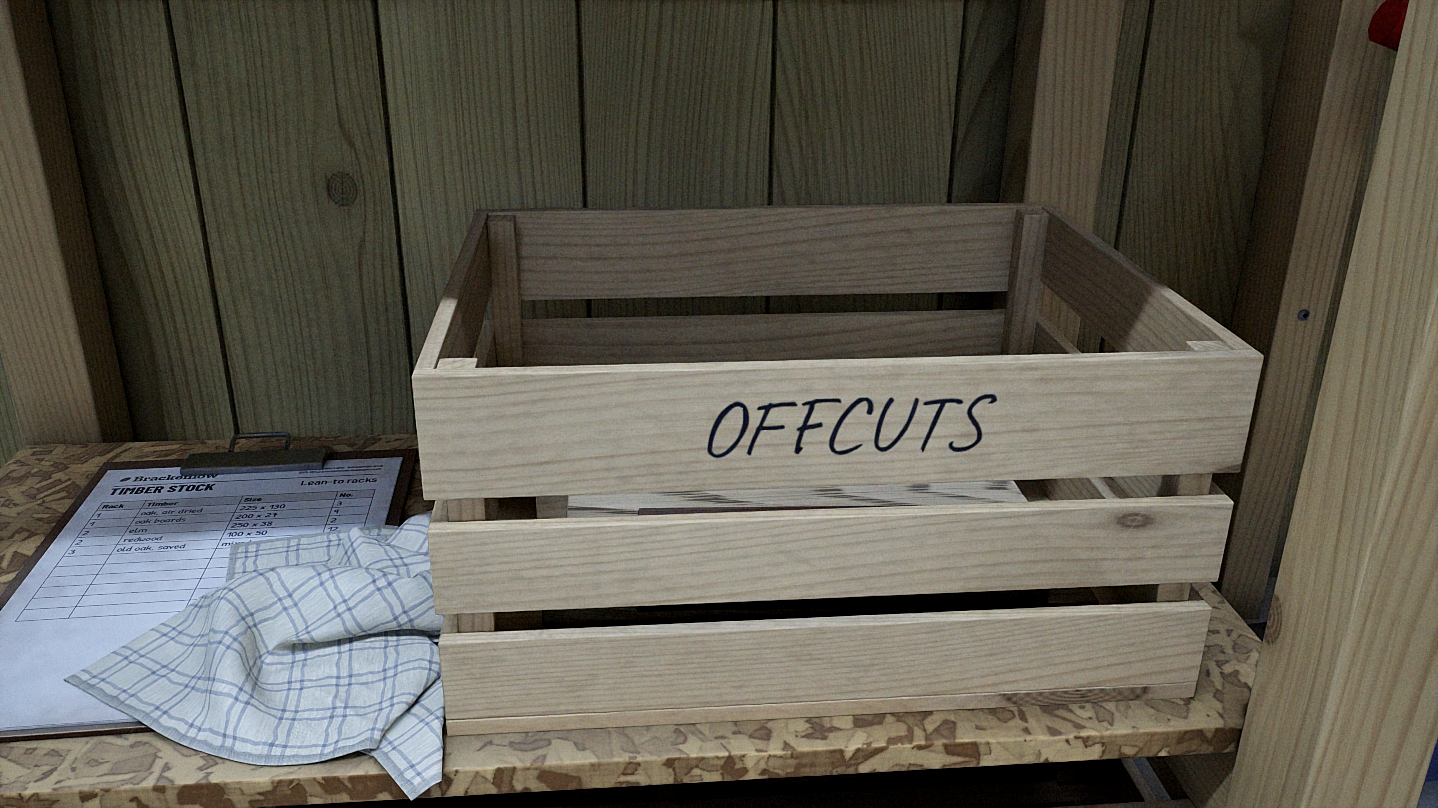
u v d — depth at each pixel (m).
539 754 0.598
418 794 0.569
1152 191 1.004
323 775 0.583
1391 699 0.542
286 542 0.774
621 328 0.839
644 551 0.578
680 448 0.557
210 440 0.929
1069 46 0.879
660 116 0.940
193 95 0.900
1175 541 0.605
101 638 0.676
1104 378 0.564
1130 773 0.832
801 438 0.561
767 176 0.967
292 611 0.665
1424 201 0.468
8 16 0.803
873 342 0.862
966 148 0.974
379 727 0.601
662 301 1.001
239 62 0.894
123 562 0.751
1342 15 0.889
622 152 0.948
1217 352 0.570
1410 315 0.478
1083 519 0.595
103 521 0.799
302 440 0.931
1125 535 0.601
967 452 0.573
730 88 0.936
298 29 0.889
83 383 0.909
